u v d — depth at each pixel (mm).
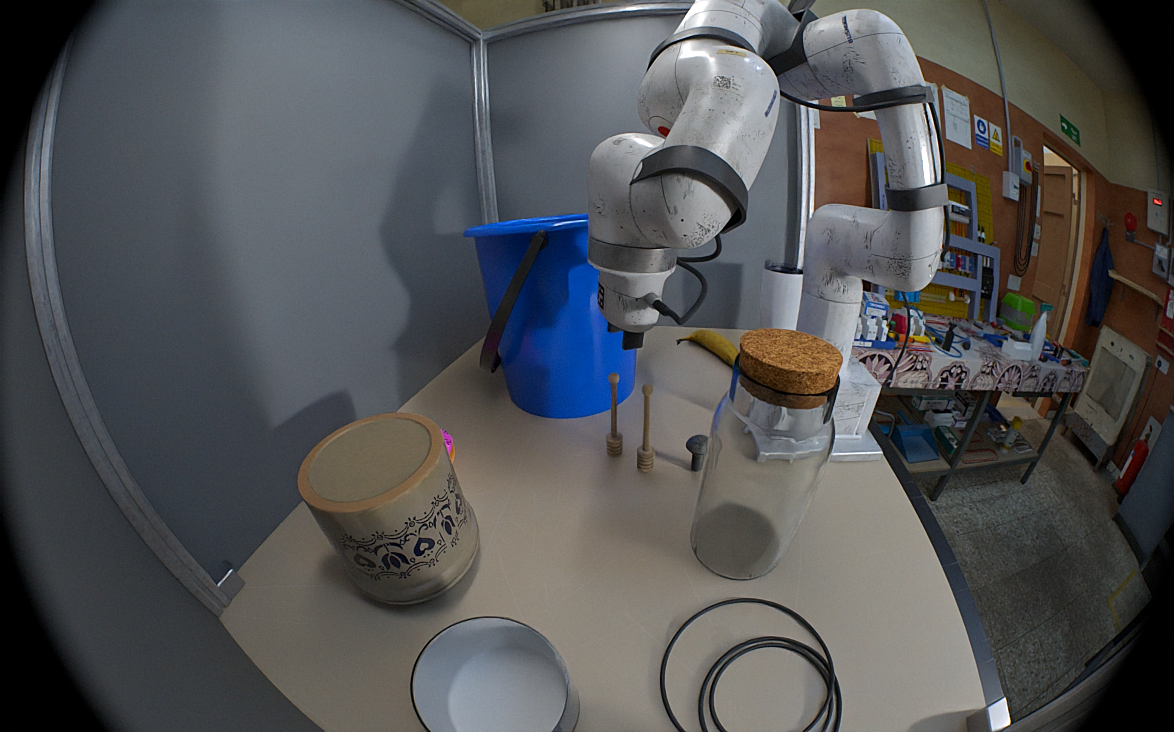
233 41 123
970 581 612
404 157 476
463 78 577
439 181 581
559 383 463
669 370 606
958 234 989
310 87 260
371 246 444
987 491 926
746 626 205
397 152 457
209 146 160
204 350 204
